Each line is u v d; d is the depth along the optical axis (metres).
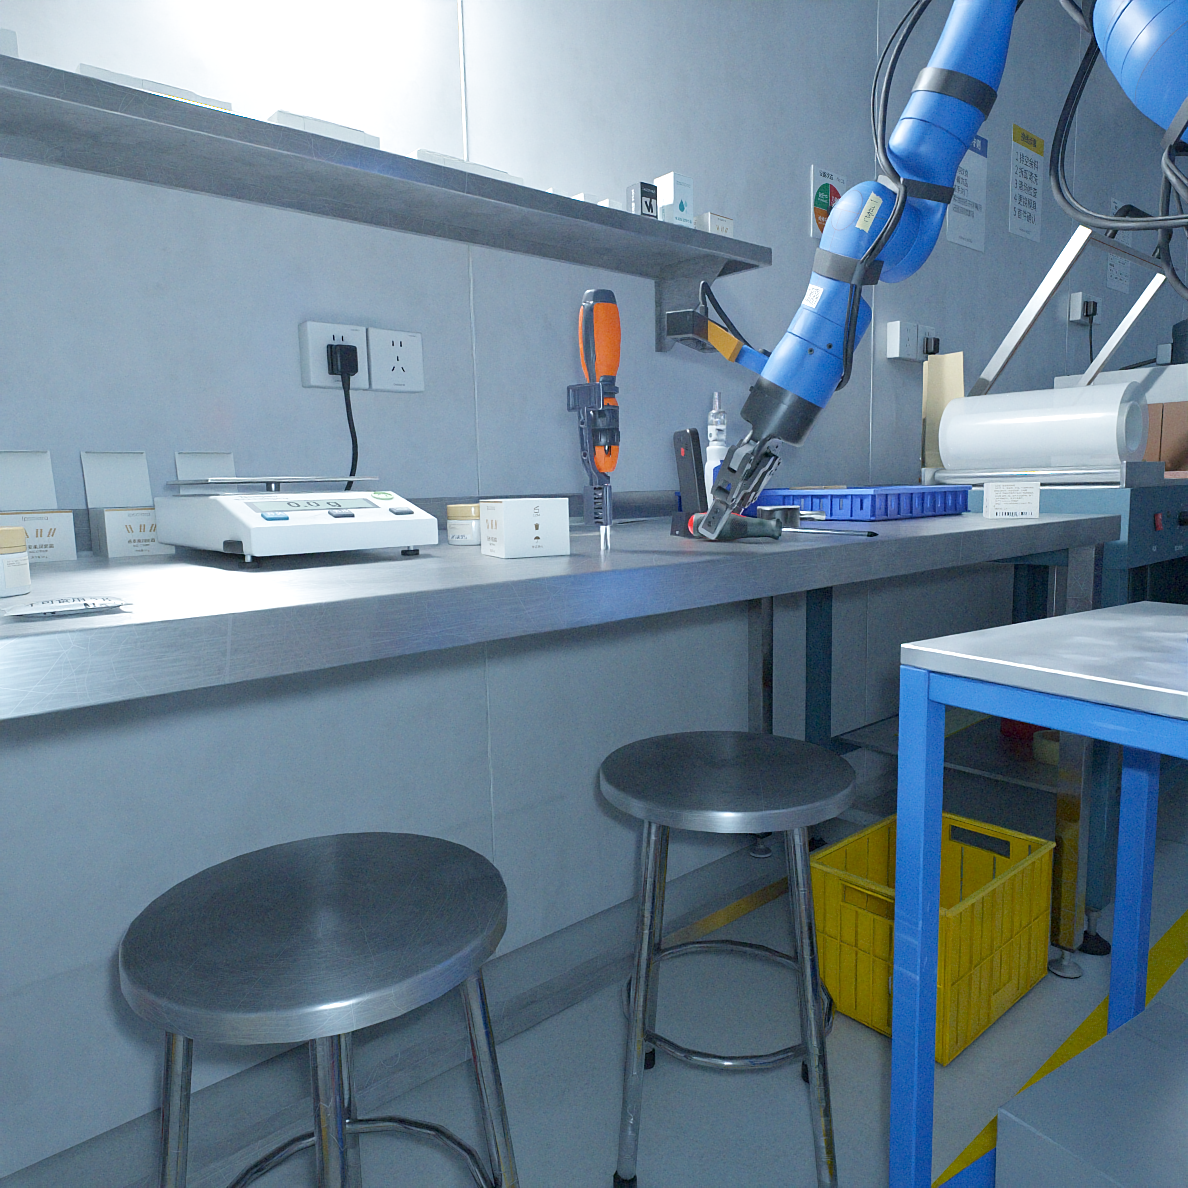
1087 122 2.799
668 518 1.566
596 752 1.625
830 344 0.847
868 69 2.004
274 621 0.490
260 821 1.218
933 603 2.406
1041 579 2.545
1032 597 2.504
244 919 0.684
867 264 0.803
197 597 0.541
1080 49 2.721
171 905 0.711
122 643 0.440
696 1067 1.215
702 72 1.660
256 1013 0.566
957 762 1.720
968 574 2.526
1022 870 1.329
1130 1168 0.616
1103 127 2.883
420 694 1.369
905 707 0.654
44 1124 1.073
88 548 1.030
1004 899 1.289
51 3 0.983
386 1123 0.867
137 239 1.059
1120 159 2.998
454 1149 0.833
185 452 1.012
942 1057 1.206
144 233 1.063
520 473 1.459
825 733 1.873
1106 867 1.461
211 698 1.161
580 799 1.608
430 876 0.752
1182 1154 0.627
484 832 1.472
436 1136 0.850
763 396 0.878
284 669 0.496
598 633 1.604
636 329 1.604
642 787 0.961
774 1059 0.948
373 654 0.531
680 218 1.454
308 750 1.256
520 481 1.461
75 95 0.836
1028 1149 0.659
